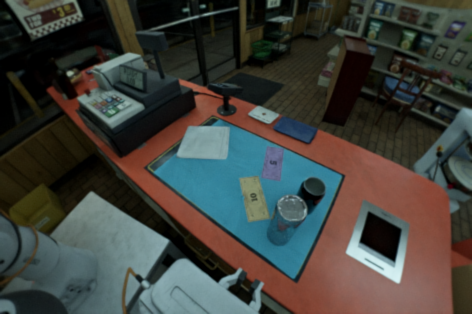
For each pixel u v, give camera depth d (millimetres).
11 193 1340
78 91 1170
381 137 2032
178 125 827
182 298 212
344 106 1993
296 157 667
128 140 690
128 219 585
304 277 415
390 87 1903
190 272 242
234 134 765
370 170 615
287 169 633
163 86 723
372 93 2465
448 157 1265
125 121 654
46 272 334
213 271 1220
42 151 1468
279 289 402
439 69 1928
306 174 615
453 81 1768
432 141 1960
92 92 791
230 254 462
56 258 362
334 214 517
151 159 695
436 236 435
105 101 720
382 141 1986
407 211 500
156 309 202
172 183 614
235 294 1119
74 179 1803
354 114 2346
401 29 1974
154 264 495
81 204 625
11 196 1347
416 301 339
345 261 430
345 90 1863
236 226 509
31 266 298
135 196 1646
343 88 1858
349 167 629
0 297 99
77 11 1244
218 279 1185
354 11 4624
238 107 901
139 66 845
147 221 1481
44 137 1439
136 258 502
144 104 691
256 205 548
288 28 4181
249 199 563
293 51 4040
